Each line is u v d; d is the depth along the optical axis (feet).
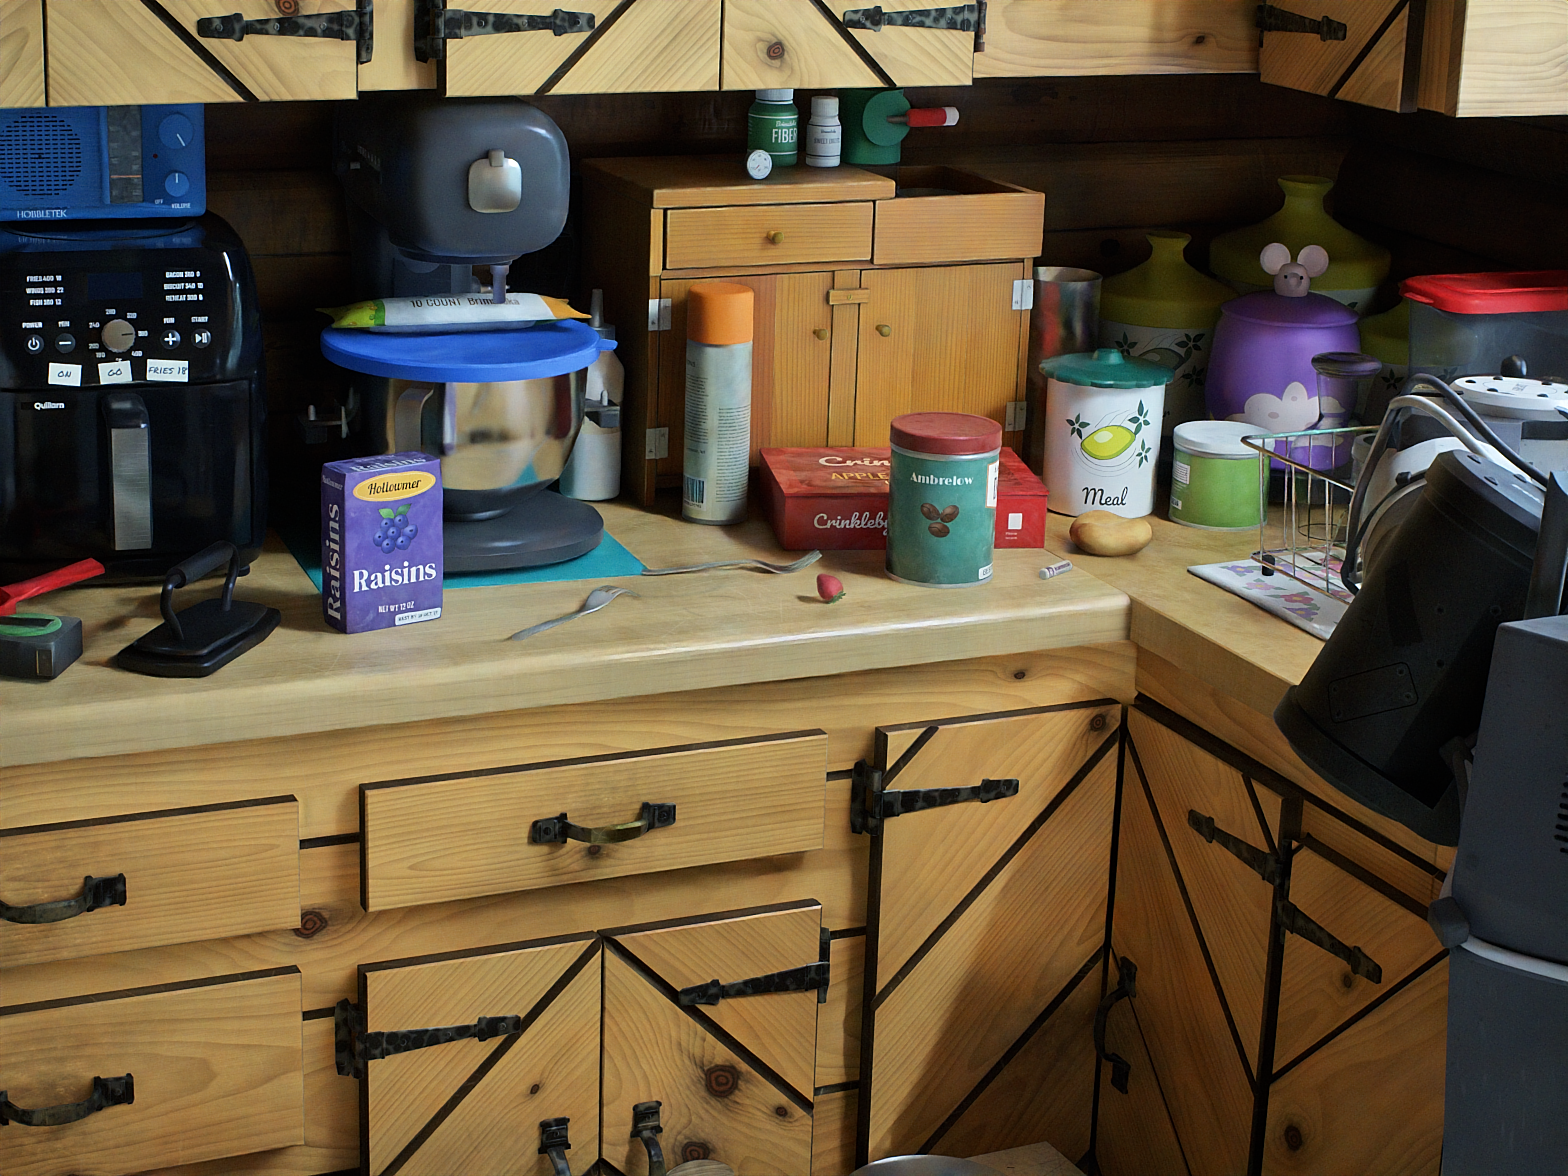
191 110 8.355
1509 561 4.050
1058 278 9.903
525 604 8.225
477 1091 8.045
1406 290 9.240
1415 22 8.411
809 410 9.421
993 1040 8.748
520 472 8.432
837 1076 8.636
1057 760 8.558
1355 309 10.105
